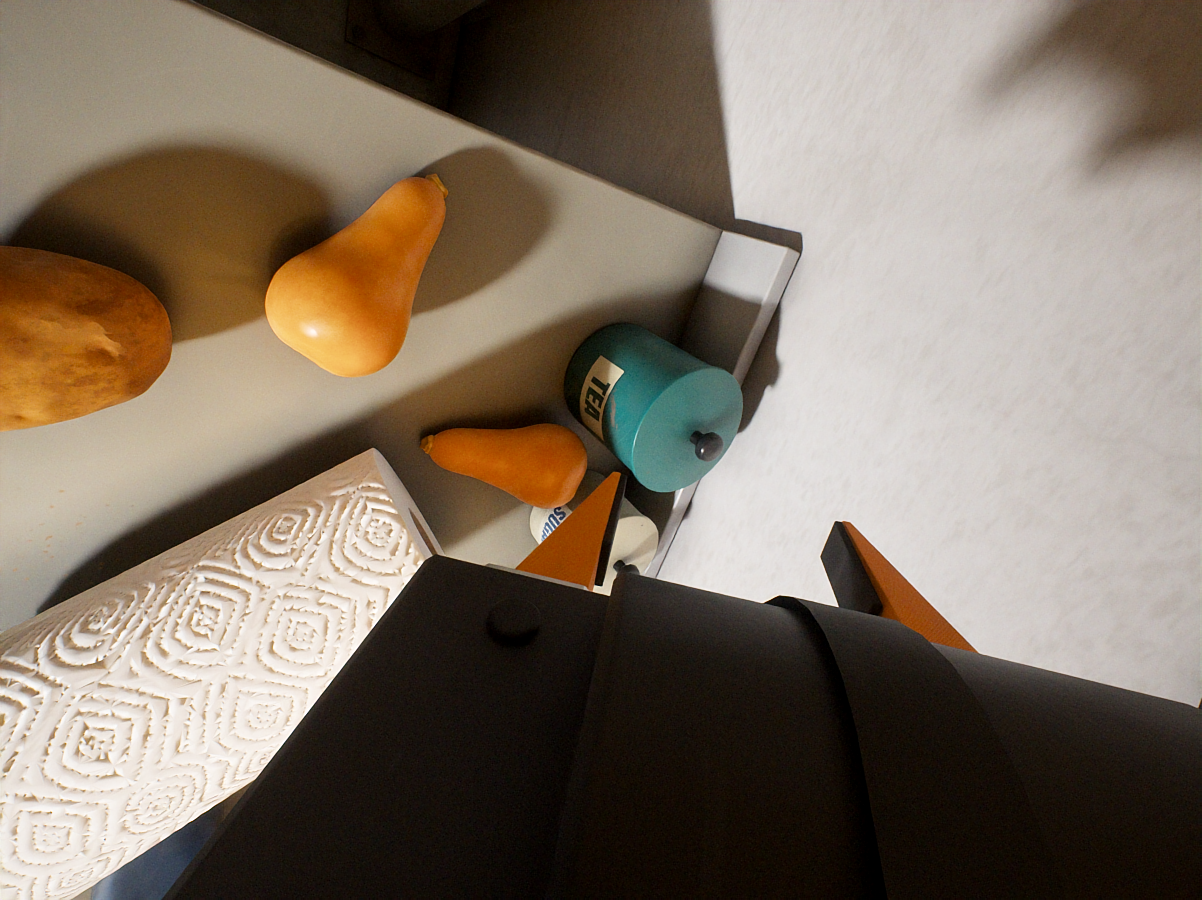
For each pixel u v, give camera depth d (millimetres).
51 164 217
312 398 317
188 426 289
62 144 216
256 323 282
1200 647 225
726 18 451
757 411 413
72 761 220
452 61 1007
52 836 220
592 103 616
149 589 250
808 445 376
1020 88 281
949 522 301
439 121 280
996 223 287
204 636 238
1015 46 284
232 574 250
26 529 274
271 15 852
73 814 222
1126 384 245
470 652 55
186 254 253
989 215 290
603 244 370
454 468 362
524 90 762
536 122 729
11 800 213
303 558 254
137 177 231
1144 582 238
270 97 241
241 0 827
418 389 350
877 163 341
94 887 361
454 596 62
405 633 56
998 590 281
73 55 206
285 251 273
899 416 326
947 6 312
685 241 406
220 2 817
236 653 239
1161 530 235
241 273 268
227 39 225
